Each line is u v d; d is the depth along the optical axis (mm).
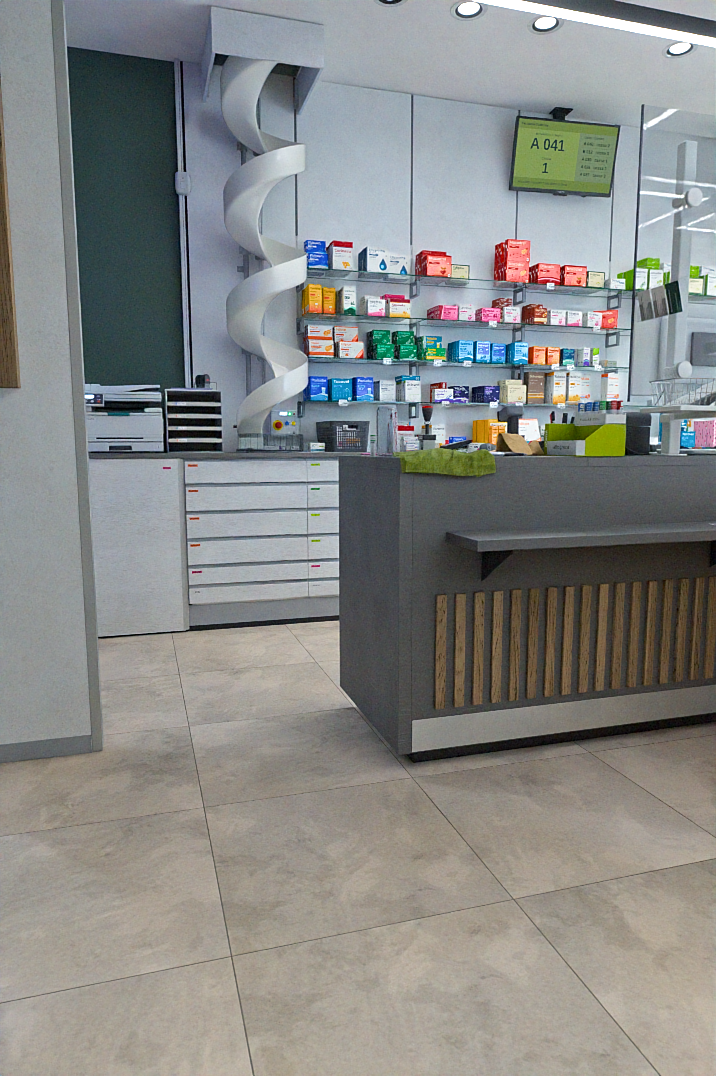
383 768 2178
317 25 3508
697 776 2120
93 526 3574
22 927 1461
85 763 2217
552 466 2128
